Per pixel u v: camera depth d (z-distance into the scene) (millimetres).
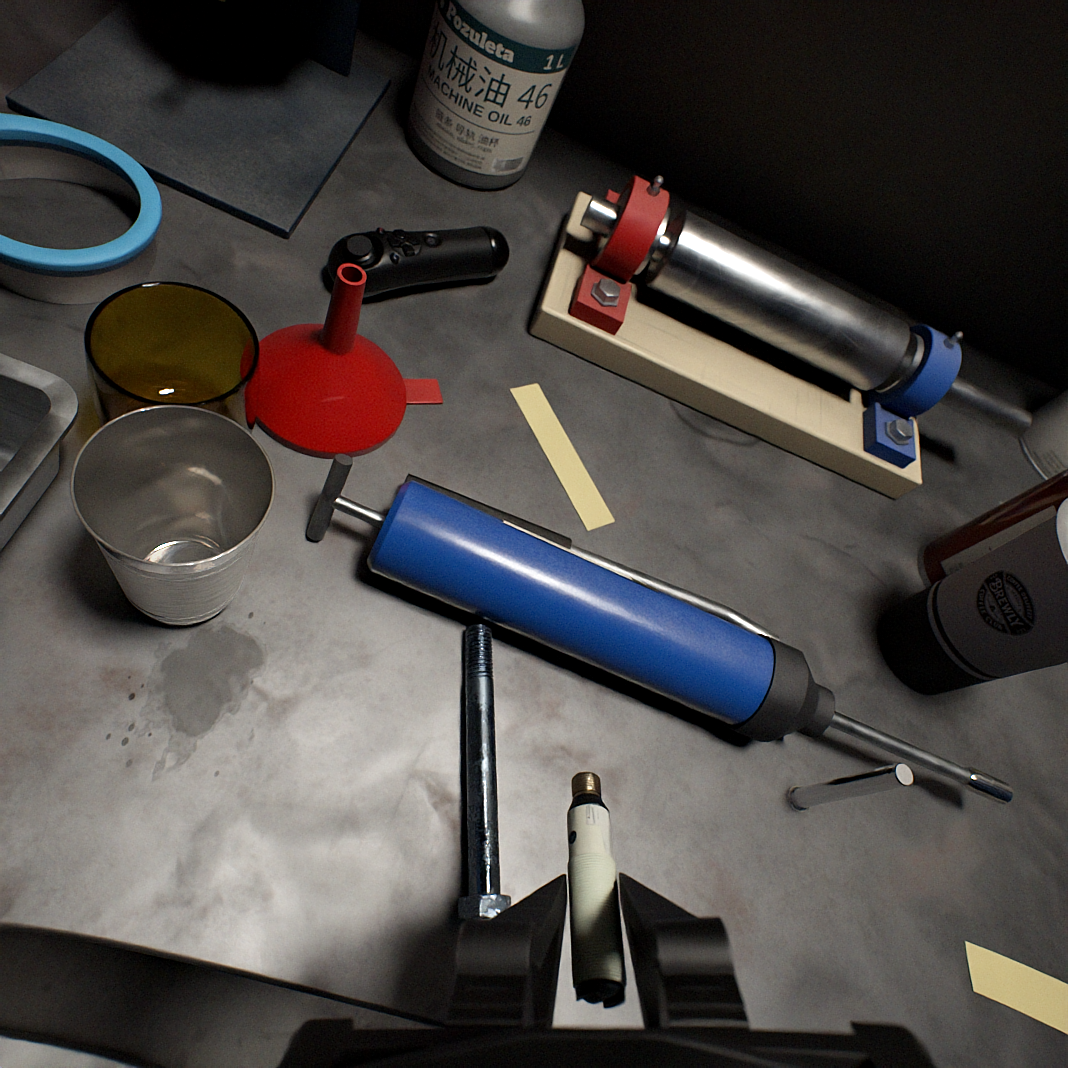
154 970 984
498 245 547
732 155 707
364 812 372
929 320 806
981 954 459
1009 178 673
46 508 383
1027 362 823
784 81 645
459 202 607
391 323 523
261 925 334
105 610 371
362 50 654
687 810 434
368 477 460
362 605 420
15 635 352
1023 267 736
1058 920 492
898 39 606
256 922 334
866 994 422
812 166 699
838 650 532
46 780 331
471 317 553
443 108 566
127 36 546
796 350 582
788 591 540
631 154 728
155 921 322
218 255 496
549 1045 159
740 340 607
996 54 604
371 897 355
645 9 624
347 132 586
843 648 534
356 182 575
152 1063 949
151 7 569
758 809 451
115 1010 957
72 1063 828
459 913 354
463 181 610
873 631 552
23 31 523
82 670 355
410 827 376
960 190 689
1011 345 809
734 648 426
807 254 774
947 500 656
